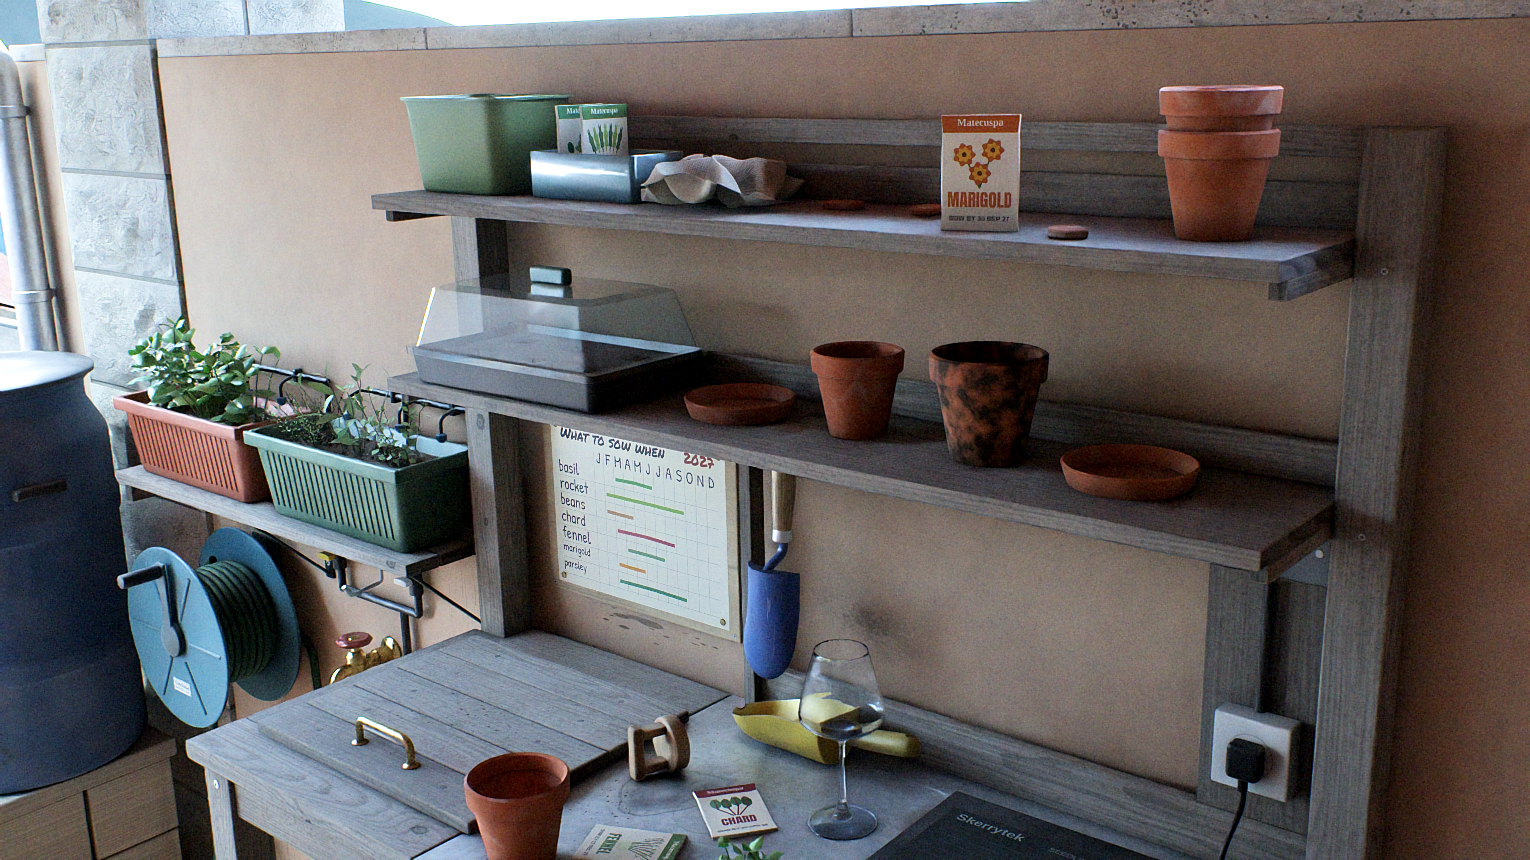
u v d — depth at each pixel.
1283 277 1.258
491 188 1.980
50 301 3.283
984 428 1.573
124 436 3.185
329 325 2.641
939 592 1.881
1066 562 1.750
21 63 3.191
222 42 2.675
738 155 1.947
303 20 3.065
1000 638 1.835
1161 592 1.677
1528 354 1.379
